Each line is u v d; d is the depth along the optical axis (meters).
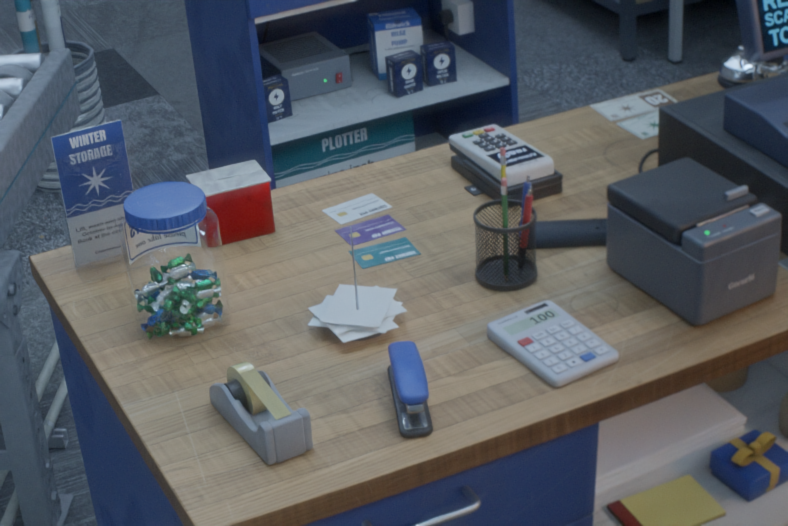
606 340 1.783
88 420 2.166
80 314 2.009
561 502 1.780
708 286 1.739
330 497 1.618
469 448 1.650
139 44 5.292
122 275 2.083
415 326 1.872
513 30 3.547
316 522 1.660
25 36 4.149
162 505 1.806
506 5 3.512
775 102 1.927
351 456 1.663
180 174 4.350
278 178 3.783
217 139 3.824
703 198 1.792
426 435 1.671
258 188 2.084
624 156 2.188
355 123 3.785
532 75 4.637
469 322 1.862
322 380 1.799
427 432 1.669
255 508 1.609
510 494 1.741
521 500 1.753
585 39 4.840
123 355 1.908
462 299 1.910
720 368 1.730
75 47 4.328
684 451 2.189
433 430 1.682
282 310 1.948
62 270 2.119
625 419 2.252
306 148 3.770
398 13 3.665
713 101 2.084
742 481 2.068
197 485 1.658
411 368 1.695
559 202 2.093
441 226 2.080
